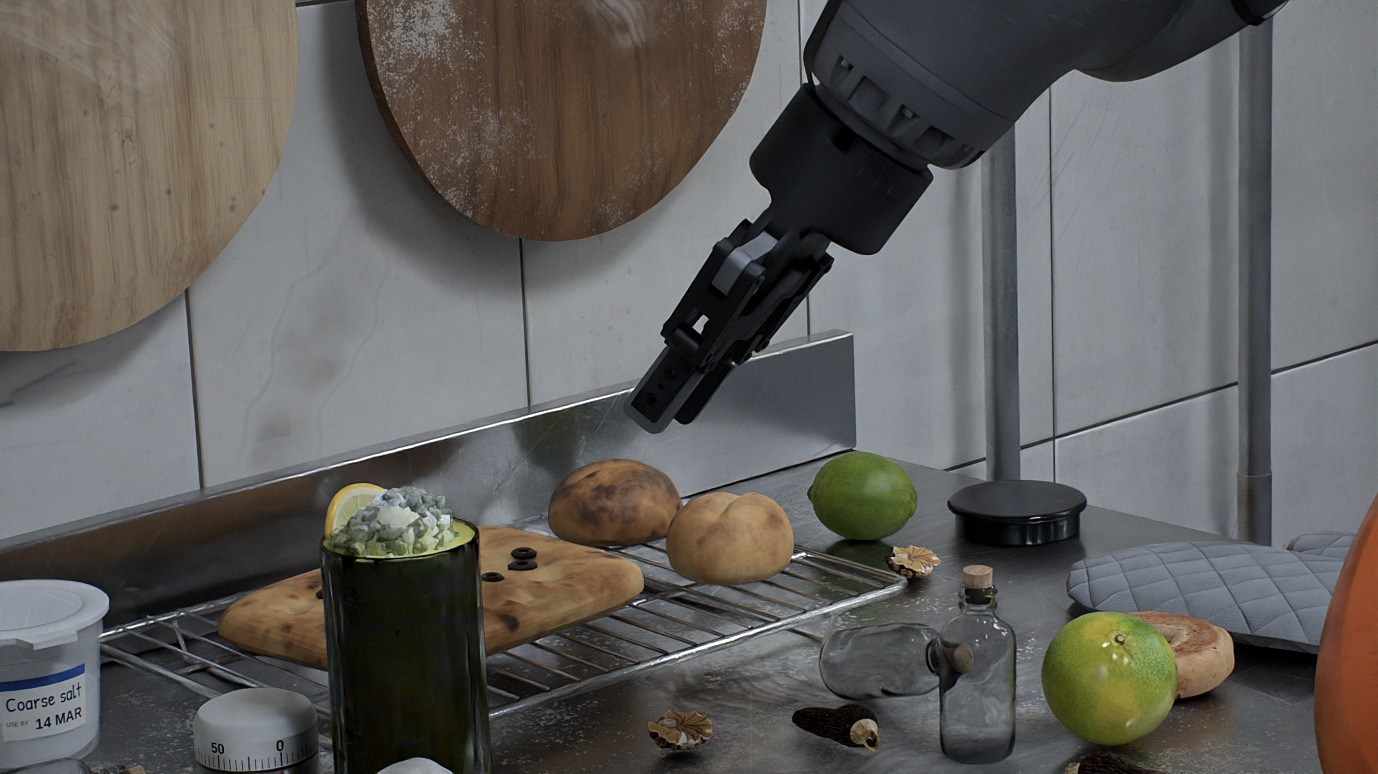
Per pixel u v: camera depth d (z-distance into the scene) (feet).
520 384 7.027
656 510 6.550
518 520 6.787
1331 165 8.834
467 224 6.863
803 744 5.713
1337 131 8.829
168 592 6.366
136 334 6.354
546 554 6.239
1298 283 8.816
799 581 6.630
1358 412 9.087
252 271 6.514
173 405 6.437
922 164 4.945
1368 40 8.858
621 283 7.179
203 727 5.390
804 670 6.095
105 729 5.940
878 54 4.805
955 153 4.901
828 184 4.887
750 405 7.352
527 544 6.309
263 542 6.500
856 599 6.202
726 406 7.302
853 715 5.635
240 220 6.293
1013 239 7.713
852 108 4.850
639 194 6.968
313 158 6.572
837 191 4.888
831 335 7.513
